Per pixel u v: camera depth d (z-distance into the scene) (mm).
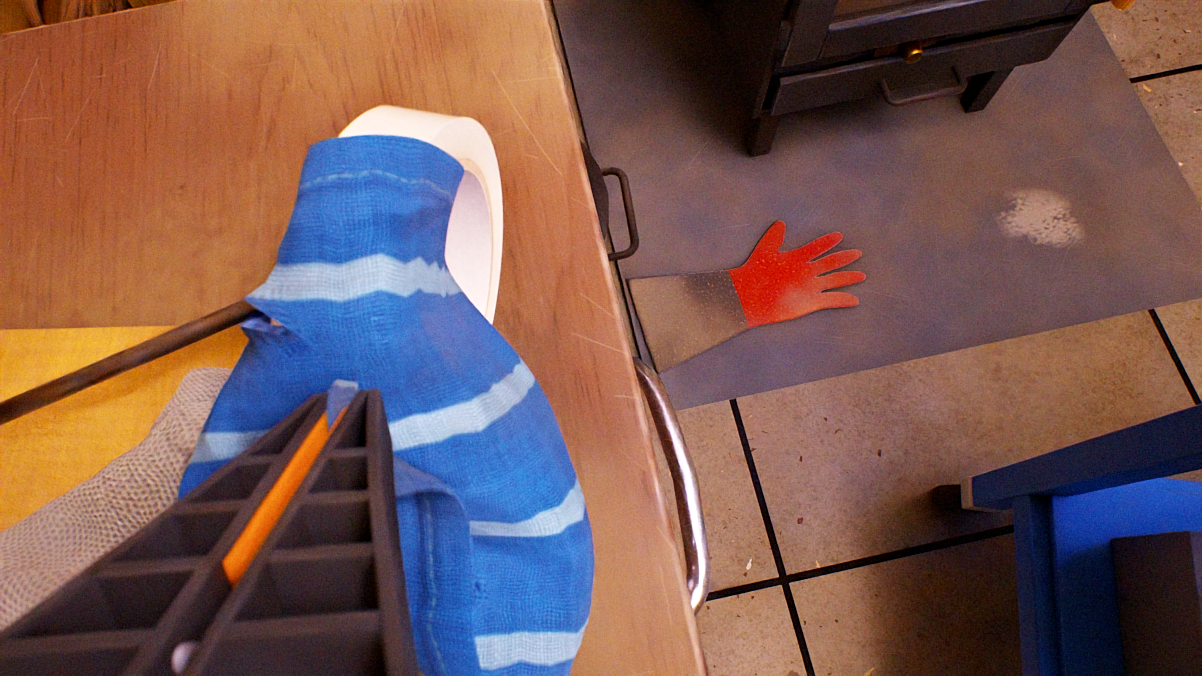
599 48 1172
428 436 148
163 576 89
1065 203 1051
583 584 177
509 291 245
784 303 1008
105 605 91
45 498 223
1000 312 1000
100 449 227
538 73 274
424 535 144
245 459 113
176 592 90
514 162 261
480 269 222
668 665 205
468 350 169
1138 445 576
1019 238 1035
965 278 1018
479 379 163
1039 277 1015
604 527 218
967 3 810
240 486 113
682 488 327
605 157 1104
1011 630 879
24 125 274
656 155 1102
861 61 931
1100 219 1040
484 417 158
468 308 199
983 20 844
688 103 1131
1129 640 661
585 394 232
